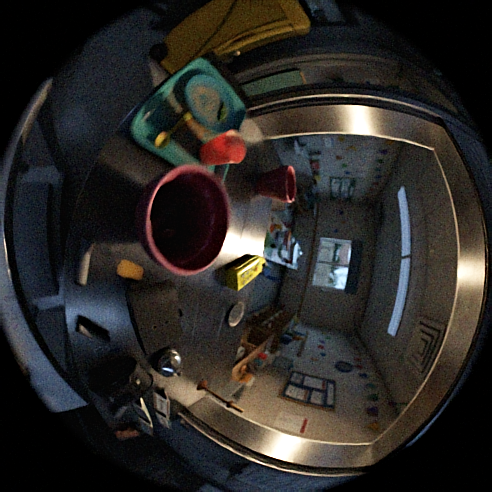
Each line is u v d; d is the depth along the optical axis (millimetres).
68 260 107
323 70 806
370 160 1954
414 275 1124
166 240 253
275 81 828
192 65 172
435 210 716
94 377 91
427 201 868
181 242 249
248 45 447
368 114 260
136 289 179
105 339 137
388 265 2105
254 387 1090
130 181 185
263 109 428
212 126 298
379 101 201
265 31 267
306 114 378
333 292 3485
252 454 125
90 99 265
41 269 207
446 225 533
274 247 1833
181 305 312
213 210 243
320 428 448
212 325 418
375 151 1695
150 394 198
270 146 613
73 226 112
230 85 313
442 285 518
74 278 108
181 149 252
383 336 1478
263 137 546
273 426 553
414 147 881
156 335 192
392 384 601
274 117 434
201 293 368
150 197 121
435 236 737
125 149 160
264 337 1843
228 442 175
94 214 142
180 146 248
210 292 398
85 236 132
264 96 456
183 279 314
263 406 810
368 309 2658
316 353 1932
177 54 461
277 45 767
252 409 762
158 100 165
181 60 536
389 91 170
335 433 334
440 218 633
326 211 4076
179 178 181
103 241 160
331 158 2404
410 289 1152
